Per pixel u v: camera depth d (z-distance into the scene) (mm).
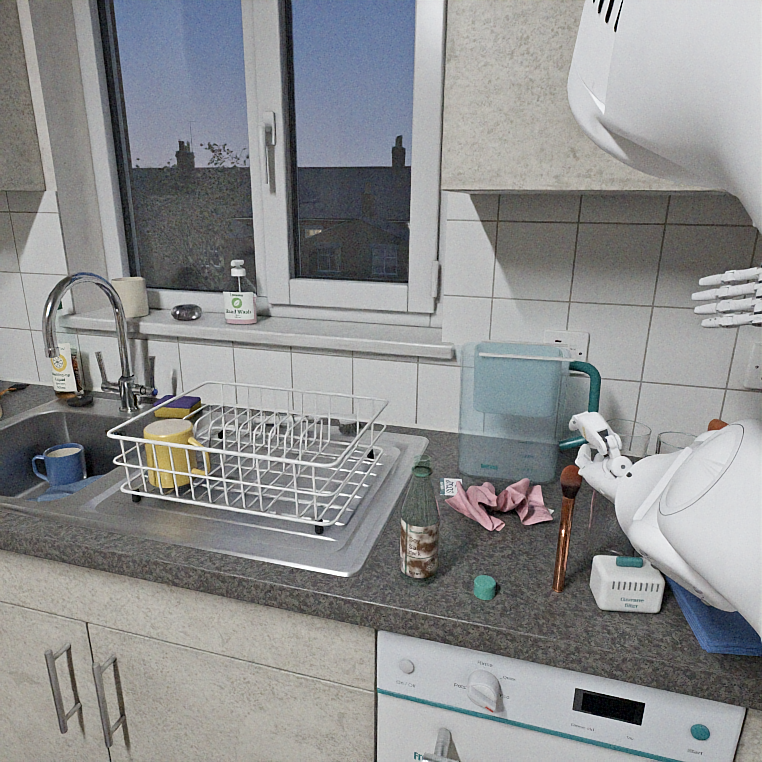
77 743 1046
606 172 757
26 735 1084
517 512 924
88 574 908
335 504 961
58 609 952
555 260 1103
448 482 1030
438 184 1229
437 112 1186
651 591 691
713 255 1027
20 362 1553
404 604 718
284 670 853
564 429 1193
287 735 889
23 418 1304
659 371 1109
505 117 771
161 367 1430
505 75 756
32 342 1521
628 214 1046
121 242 1523
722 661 633
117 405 1392
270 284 1402
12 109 1274
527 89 754
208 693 911
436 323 1338
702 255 1032
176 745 970
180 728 954
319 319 1418
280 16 1226
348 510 942
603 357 1130
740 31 99
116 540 846
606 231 1064
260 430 1267
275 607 767
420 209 1252
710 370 1083
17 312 1506
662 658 637
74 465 1296
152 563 806
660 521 320
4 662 1036
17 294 1489
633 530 379
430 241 1266
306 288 1379
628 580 691
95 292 1519
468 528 887
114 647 941
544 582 762
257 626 840
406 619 713
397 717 800
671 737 683
